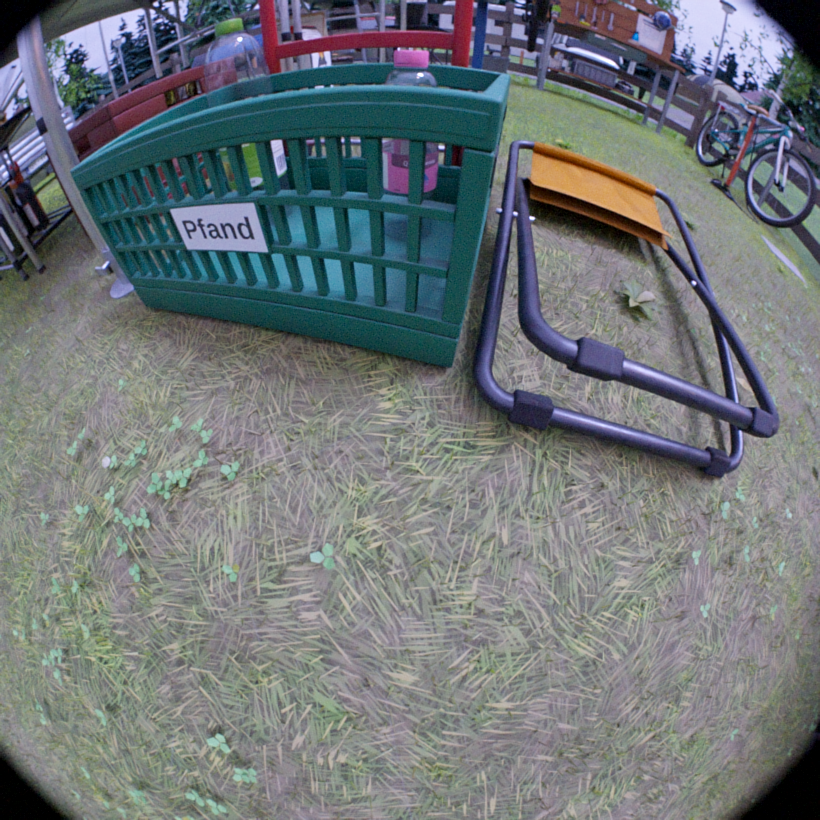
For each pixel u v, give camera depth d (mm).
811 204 505
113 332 333
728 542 208
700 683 141
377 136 135
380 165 154
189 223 209
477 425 274
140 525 203
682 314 365
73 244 512
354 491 246
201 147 148
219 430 268
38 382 294
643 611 190
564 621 194
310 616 198
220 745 124
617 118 1573
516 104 1127
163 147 146
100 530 211
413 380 295
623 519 228
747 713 96
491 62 1554
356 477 251
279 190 183
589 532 228
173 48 22785
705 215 635
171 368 301
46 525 201
